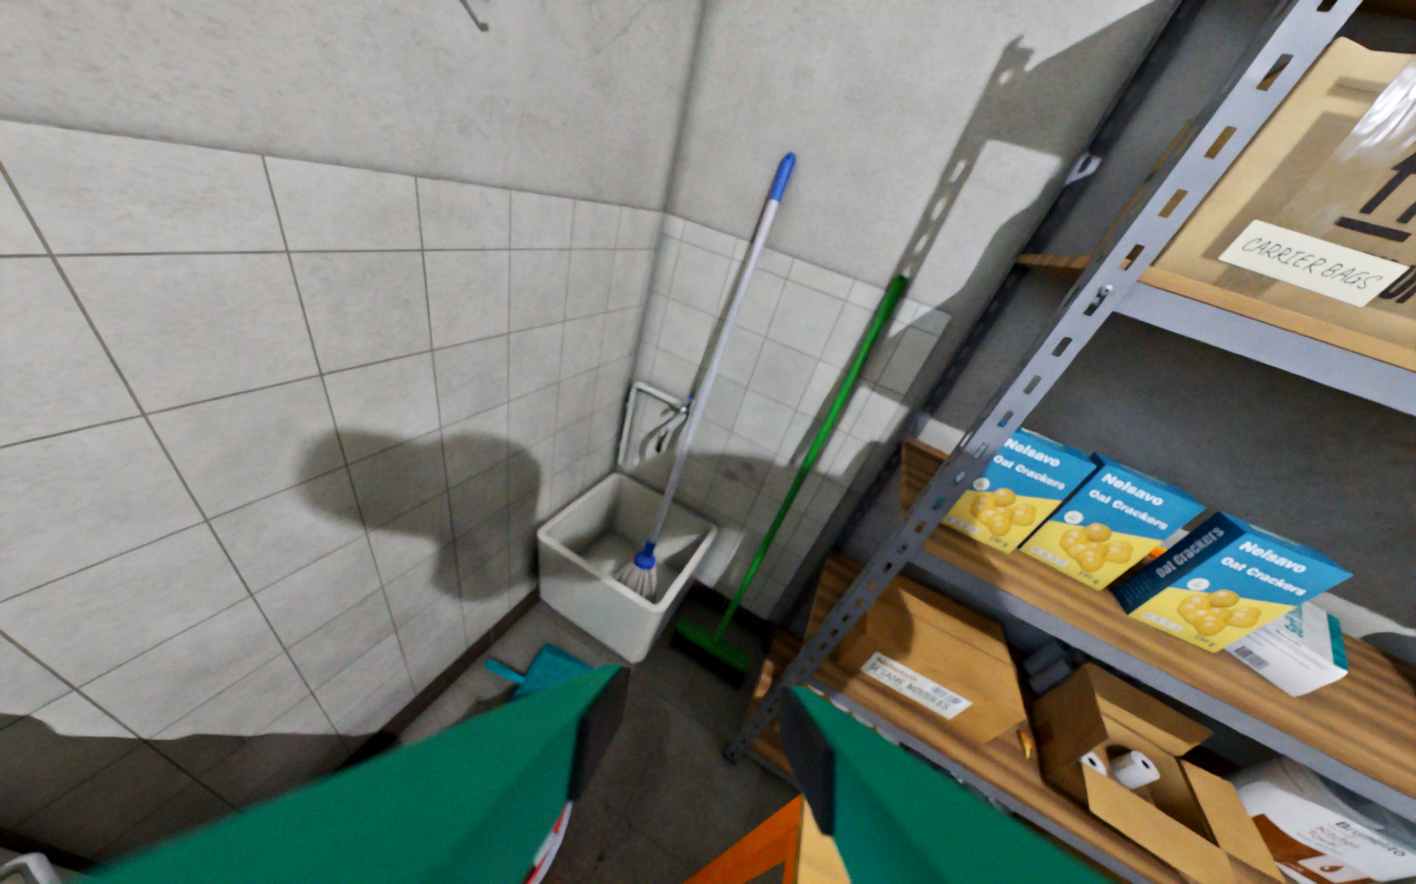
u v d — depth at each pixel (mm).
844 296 907
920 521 601
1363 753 486
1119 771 804
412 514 725
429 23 436
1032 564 641
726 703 1265
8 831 417
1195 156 346
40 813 429
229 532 479
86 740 439
